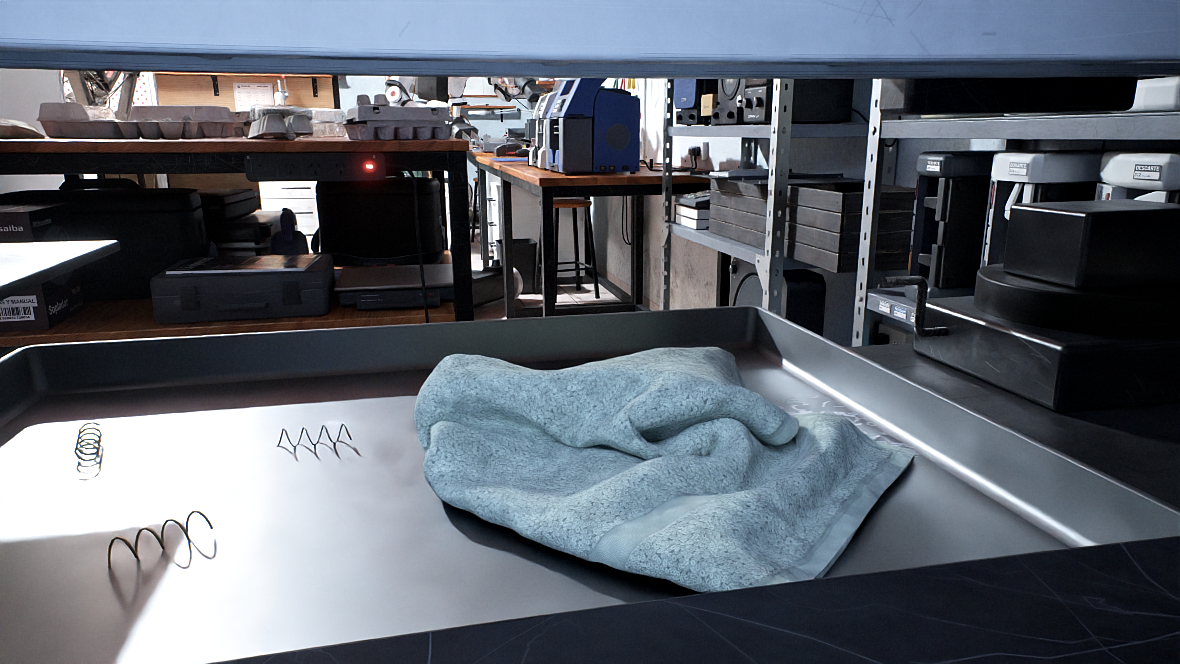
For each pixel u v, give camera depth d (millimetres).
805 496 404
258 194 5468
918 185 1501
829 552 371
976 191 1413
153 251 1919
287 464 484
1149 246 611
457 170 1715
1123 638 143
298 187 4971
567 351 705
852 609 151
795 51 343
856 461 464
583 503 382
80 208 1858
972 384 642
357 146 1655
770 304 2074
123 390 626
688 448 448
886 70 460
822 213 1861
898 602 153
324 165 1627
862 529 402
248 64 389
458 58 317
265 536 399
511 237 4032
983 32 360
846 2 343
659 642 141
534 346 698
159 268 1933
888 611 150
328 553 382
